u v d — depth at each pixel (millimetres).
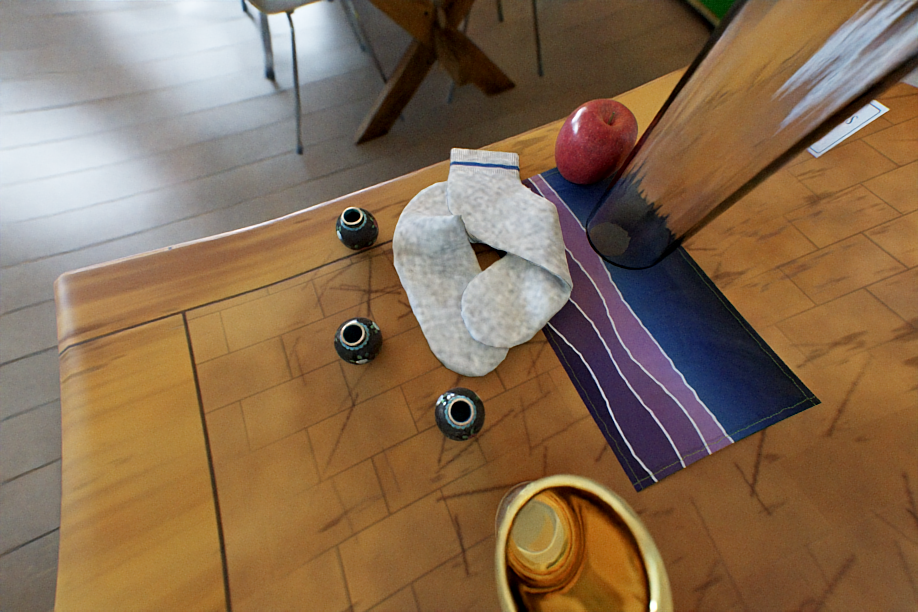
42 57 1599
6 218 1316
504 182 422
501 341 349
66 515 298
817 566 301
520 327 359
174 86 1573
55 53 1610
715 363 356
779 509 313
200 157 1437
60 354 346
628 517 213
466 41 1312
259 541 293
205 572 283
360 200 427
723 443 330
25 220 1315
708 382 349
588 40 1721
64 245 1281
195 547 289
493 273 379
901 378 352
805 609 291
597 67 1655
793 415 341
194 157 1436
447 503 308
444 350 352
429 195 423
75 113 1499
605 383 348
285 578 286
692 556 299
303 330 365
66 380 334
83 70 1584
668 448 327
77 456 308
